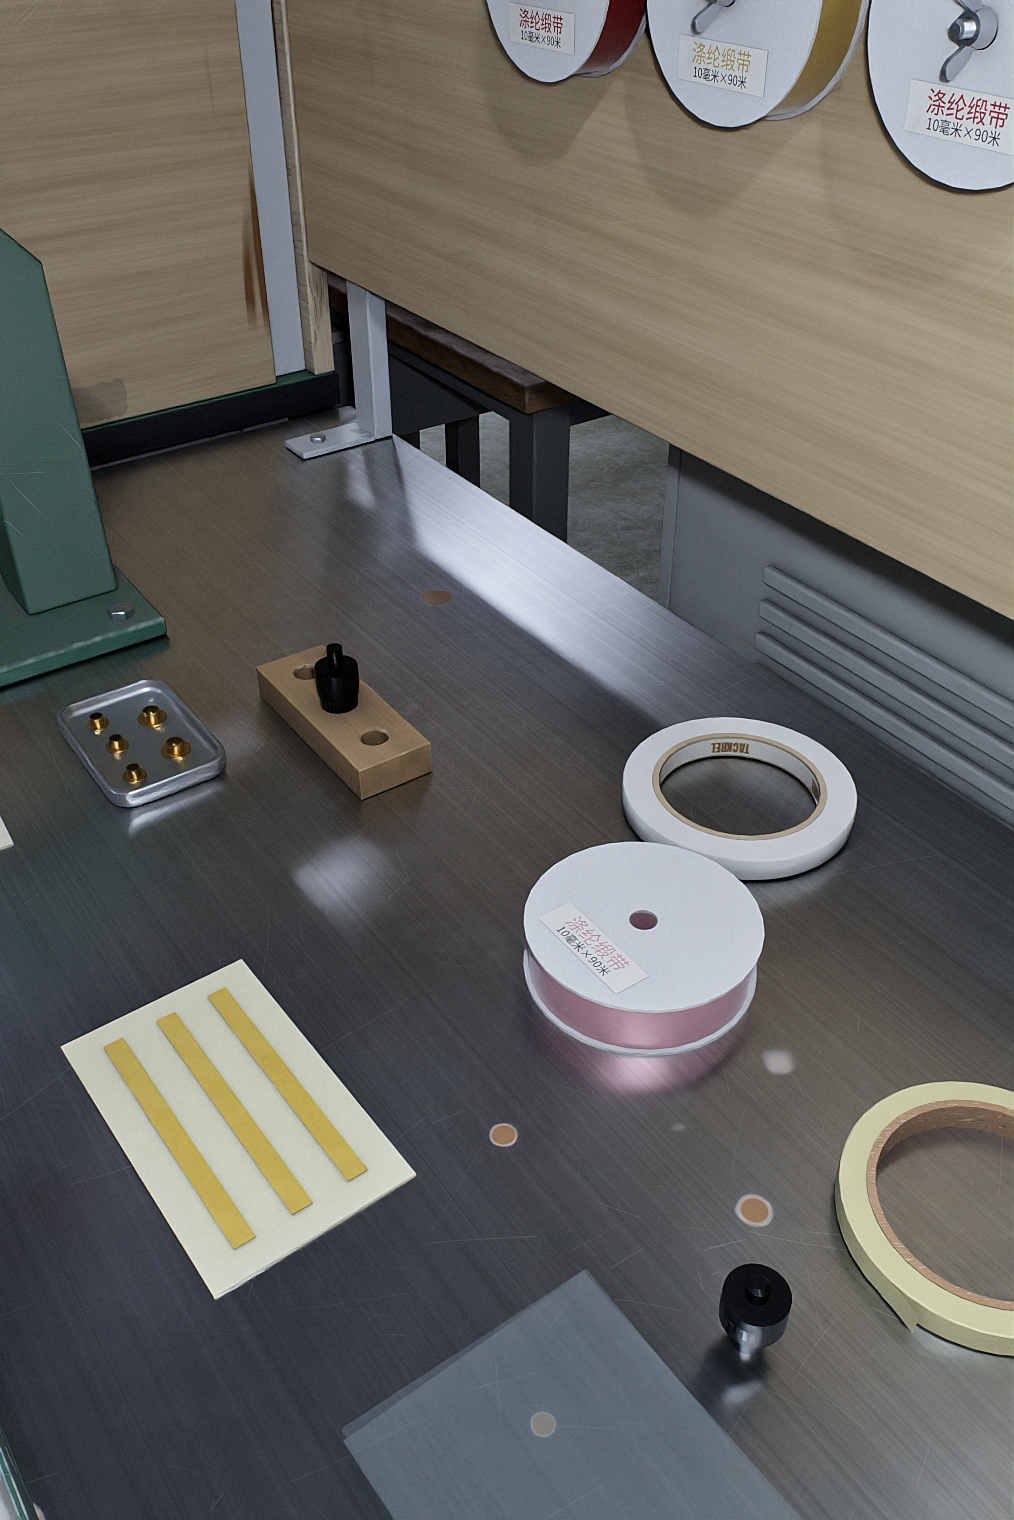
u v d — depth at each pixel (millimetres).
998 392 487
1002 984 524
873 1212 427
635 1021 486
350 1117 470
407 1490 367
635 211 616
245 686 696
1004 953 538
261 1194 444
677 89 524
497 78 666
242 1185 446
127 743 646
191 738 651
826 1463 373
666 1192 446
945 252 484
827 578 895
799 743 635
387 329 1196
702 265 592
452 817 608
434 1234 433
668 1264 424
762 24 478
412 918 554
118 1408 385
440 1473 371
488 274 735
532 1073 488
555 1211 440
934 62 425
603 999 483
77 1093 479
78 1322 407
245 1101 475
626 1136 465
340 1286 418
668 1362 398
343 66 783
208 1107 473
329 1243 430
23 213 825
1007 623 781
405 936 545
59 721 651
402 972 529
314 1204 441
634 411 671
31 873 576
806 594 906
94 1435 378
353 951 538
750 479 617
